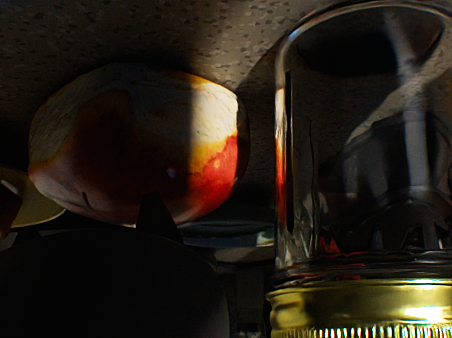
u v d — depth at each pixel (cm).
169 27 19.1
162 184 20.3
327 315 14.3
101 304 10.6
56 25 19.0
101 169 20.2
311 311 14.7
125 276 11.3
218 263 65.8
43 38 19.8
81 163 20.5
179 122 21.0
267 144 29.8
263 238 44.1
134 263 11.6
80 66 21.7
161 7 18.0
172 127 20.7
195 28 19.2
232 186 22.3
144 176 20.1
